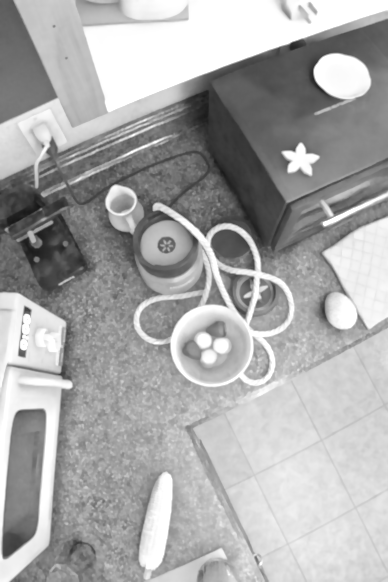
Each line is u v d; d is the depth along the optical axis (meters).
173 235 0.782
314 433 1.643
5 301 0.622
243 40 0.434
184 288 0.846
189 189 0.947
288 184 0.682
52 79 0.364
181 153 0.967
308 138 0.704
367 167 0.688
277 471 1.611
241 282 0.877
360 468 1.594
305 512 1.561
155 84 0.430
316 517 1.553
